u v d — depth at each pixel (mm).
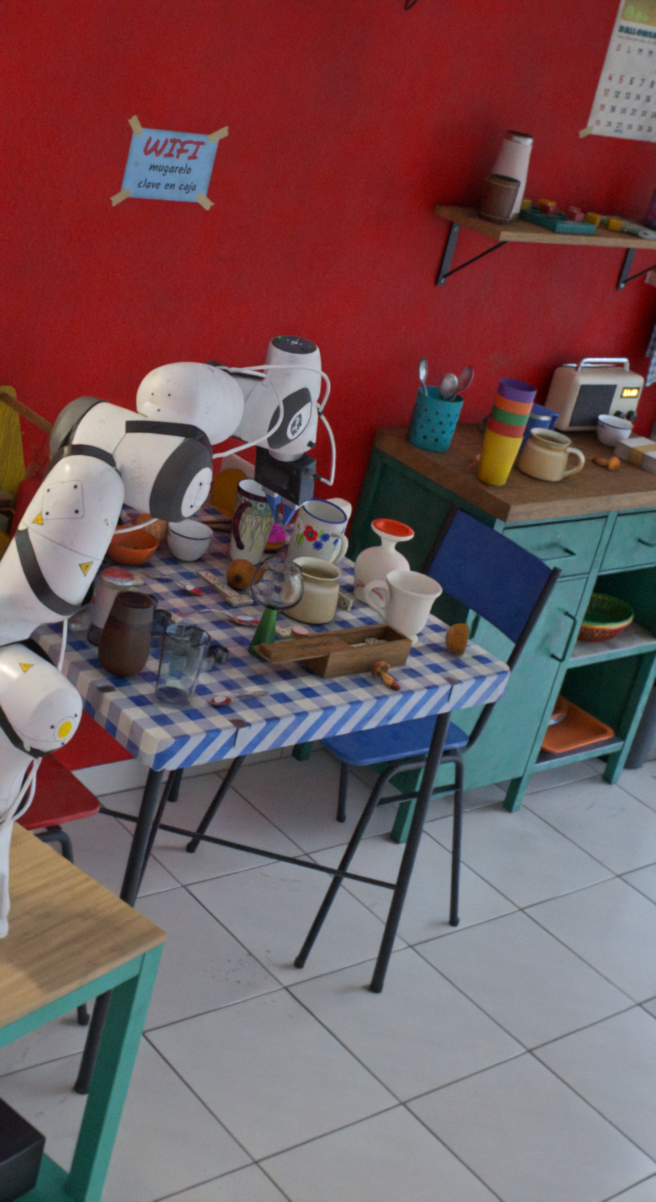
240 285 3218
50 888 2167
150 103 2919
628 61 3608
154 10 2843
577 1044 3066
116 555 2927
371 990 3107
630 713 4016
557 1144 2788
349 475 3630
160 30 2867
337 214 3290
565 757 3900
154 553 3028
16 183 2827
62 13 2740
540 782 4025
